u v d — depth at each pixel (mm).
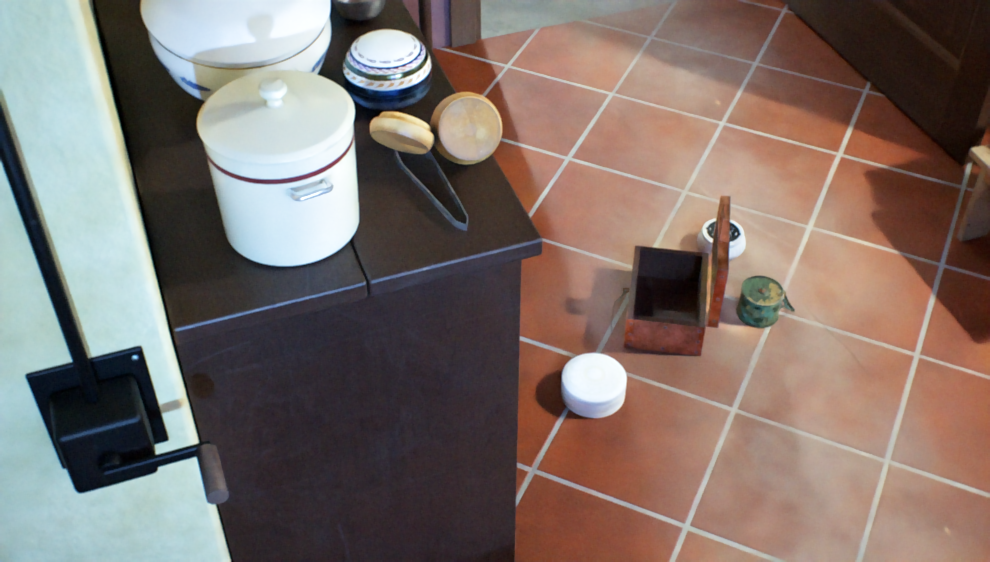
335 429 1551
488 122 1484
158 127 1577
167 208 1459
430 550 1815
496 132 1487
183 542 1525
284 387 1465
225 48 1454
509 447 1715
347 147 1332
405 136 1447
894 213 2866
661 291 2643
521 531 2193
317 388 1487
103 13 1778
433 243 1421
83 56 1042
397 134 1447
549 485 2269
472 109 1477
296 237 1354
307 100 1333
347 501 1660
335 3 1741
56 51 1029
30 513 1390
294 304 1352
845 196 2909
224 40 1454
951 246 2783
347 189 1366
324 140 1292
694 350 2507
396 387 1540
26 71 1031
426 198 1481
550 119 3117
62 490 1384
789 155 3023
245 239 1367
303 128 1299
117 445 1261
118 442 1259
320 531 1683
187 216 1448
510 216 1459
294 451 1550
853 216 2855
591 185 2923
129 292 1230
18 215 1122
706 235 2712
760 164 2995
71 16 1014
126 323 1255
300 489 1605
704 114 3145
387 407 1560
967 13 2851
